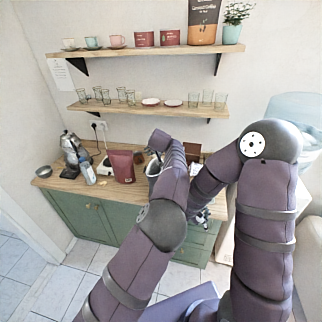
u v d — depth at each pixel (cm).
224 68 85.4
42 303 127.2
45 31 95.6
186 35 80.8
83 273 142.1
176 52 70.2
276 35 73.1
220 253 131.6
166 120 111.6
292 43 73.4
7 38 91.2
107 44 91.9
